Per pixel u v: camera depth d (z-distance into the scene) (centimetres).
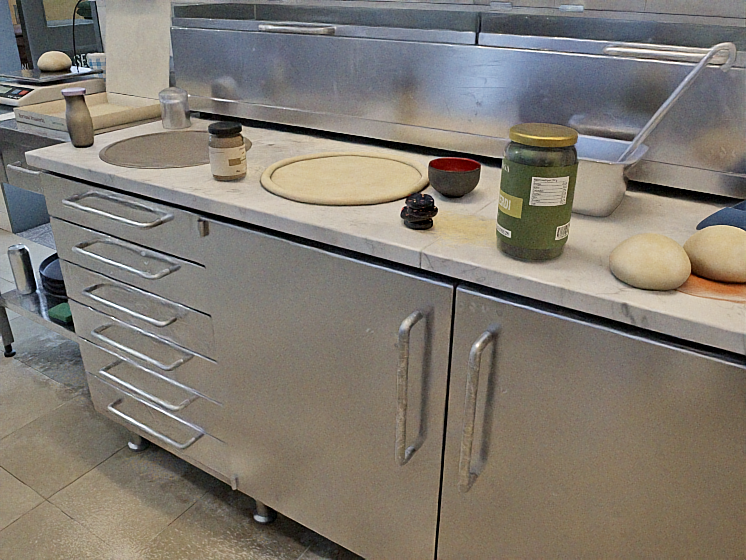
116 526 153.5
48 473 169.3
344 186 113.6
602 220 100.4
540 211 81.6
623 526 88.6
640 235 80.2
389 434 107.8
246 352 121.0
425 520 111.0
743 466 75.7
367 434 110.8
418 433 103.9
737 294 77.4
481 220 99.9
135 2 172.0
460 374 94.5
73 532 151.4
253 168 125.5
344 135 151.1
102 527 153.1
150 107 167.9
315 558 145.8
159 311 134.4
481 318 88.7
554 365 85.1
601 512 89.8
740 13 124.3
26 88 185.8
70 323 194.4
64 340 231.4
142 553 146.2
